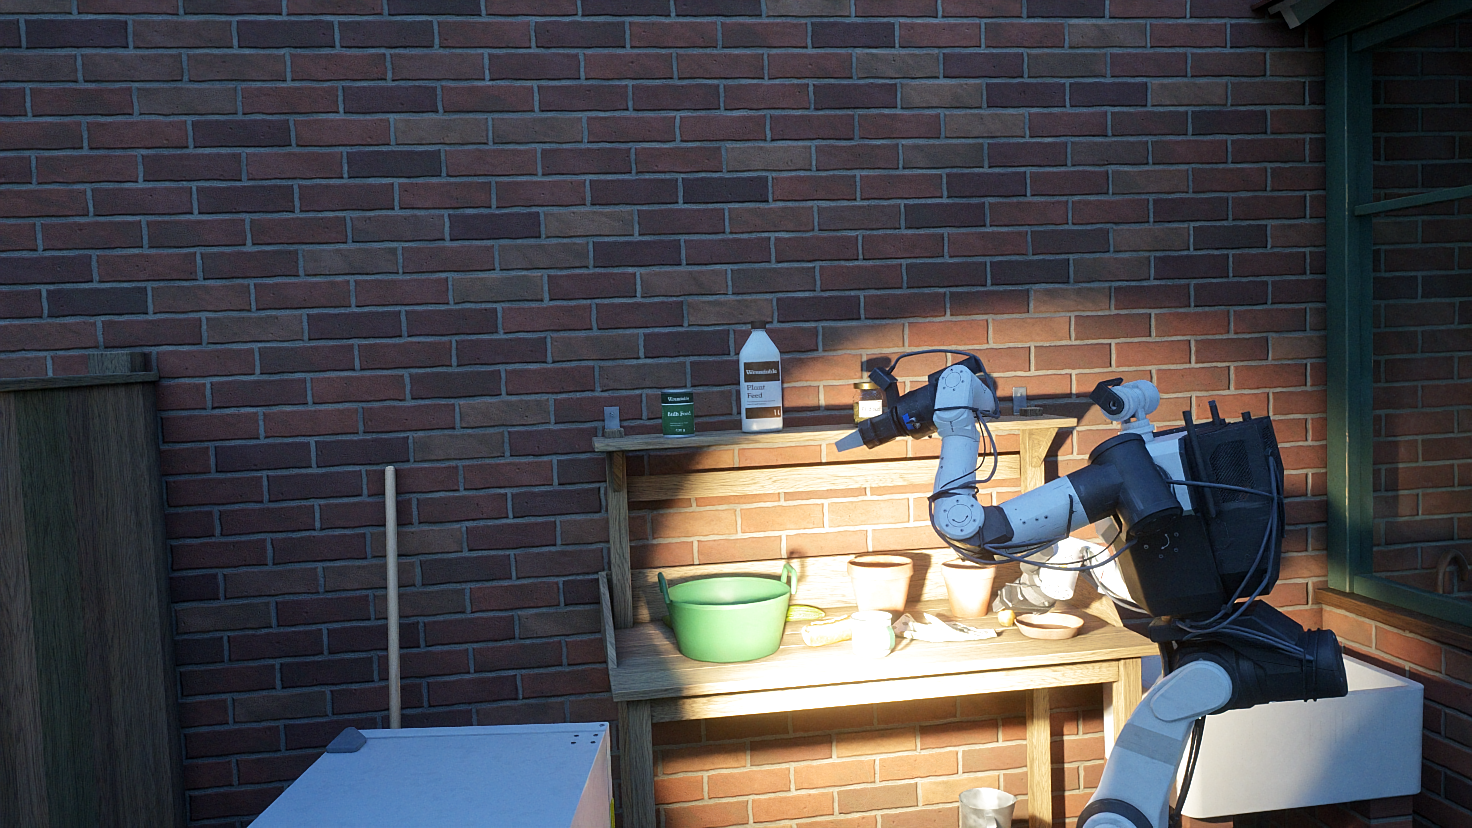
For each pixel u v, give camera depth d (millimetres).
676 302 2721
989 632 2431
